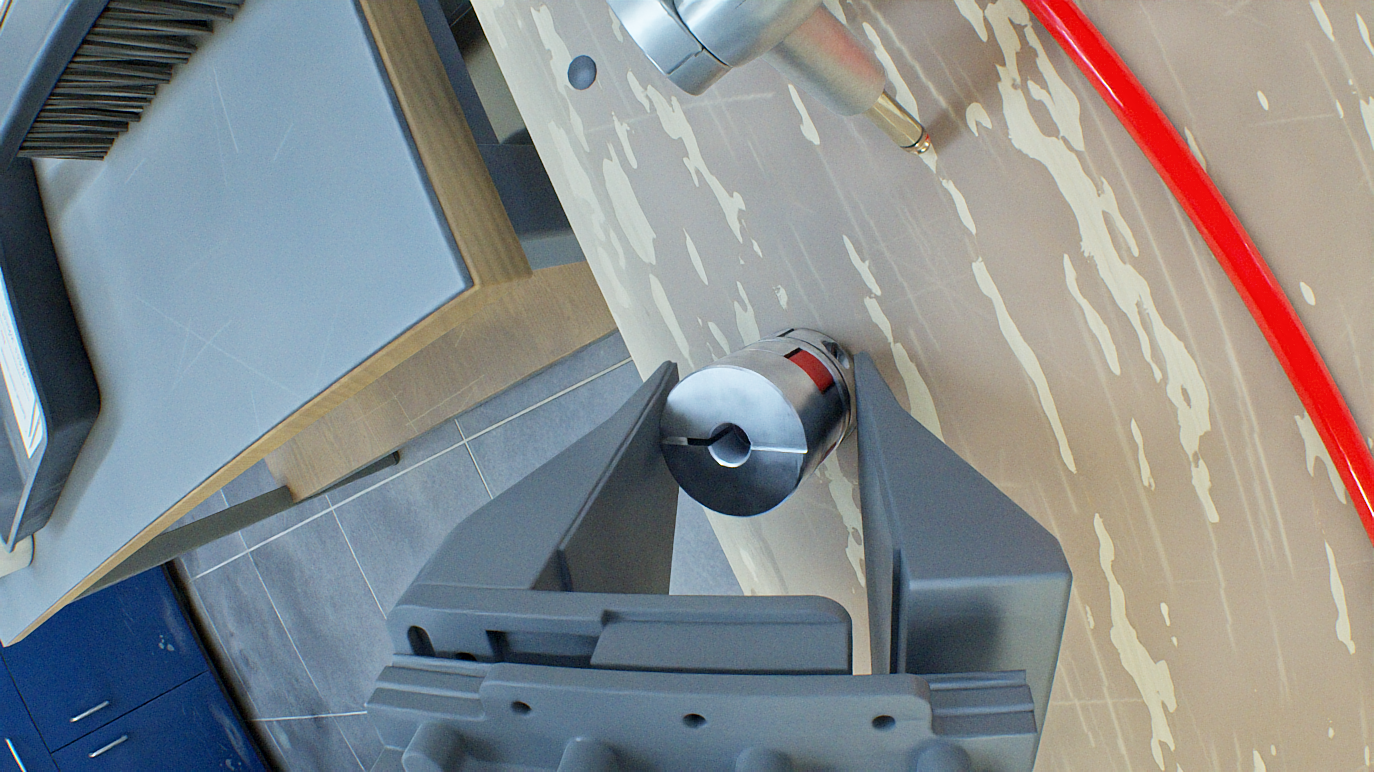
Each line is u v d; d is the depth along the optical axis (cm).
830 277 17.0
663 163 18.3
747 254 17.8
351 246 22.4
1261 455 13.5
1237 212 12.9
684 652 8.5
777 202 17.2
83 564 44.0
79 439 36.0
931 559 9.3
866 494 13.8
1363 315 12.0
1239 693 14.4
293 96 22.5
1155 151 12.7
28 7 19.3
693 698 7.7
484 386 94.5
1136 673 15.5
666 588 15.3
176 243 27.8
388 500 148.9
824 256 17.0
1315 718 13.6
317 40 21.5
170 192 27.4
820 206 16.8
